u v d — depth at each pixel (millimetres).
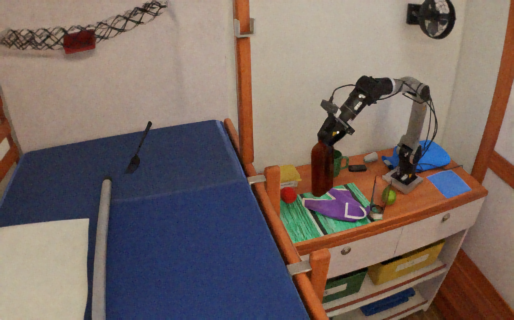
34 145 1049
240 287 605
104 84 1031
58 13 872
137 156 955
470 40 1389
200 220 759
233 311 561
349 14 1244
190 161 959
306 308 602
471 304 1543
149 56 1032
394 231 1231
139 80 1060
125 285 597
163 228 736
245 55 810
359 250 1223
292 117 1407
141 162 958
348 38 1295
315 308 580
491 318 1383
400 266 1548
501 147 1301
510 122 1229
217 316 552
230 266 648
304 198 1343
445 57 1469
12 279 578
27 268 610
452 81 1555
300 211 1284
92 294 576
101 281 578
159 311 556
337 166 1429
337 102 1430
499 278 1346
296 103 1380
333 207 1270
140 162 958
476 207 1360
